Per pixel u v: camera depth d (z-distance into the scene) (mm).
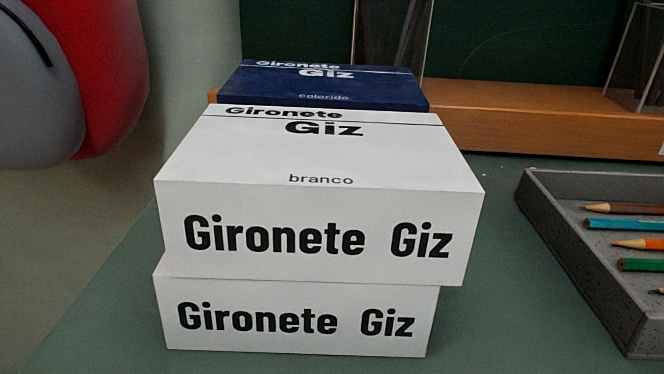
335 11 481
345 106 247
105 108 432
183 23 511
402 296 185
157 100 558
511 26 483
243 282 181
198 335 196
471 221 166
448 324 223
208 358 198
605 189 331
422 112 248
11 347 800
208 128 200
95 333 207
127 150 595
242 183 157
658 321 196
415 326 193
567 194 333
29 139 393
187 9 503
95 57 399
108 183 621
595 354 211
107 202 637
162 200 160
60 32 376
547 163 402
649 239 281
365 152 186
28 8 359
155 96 556
